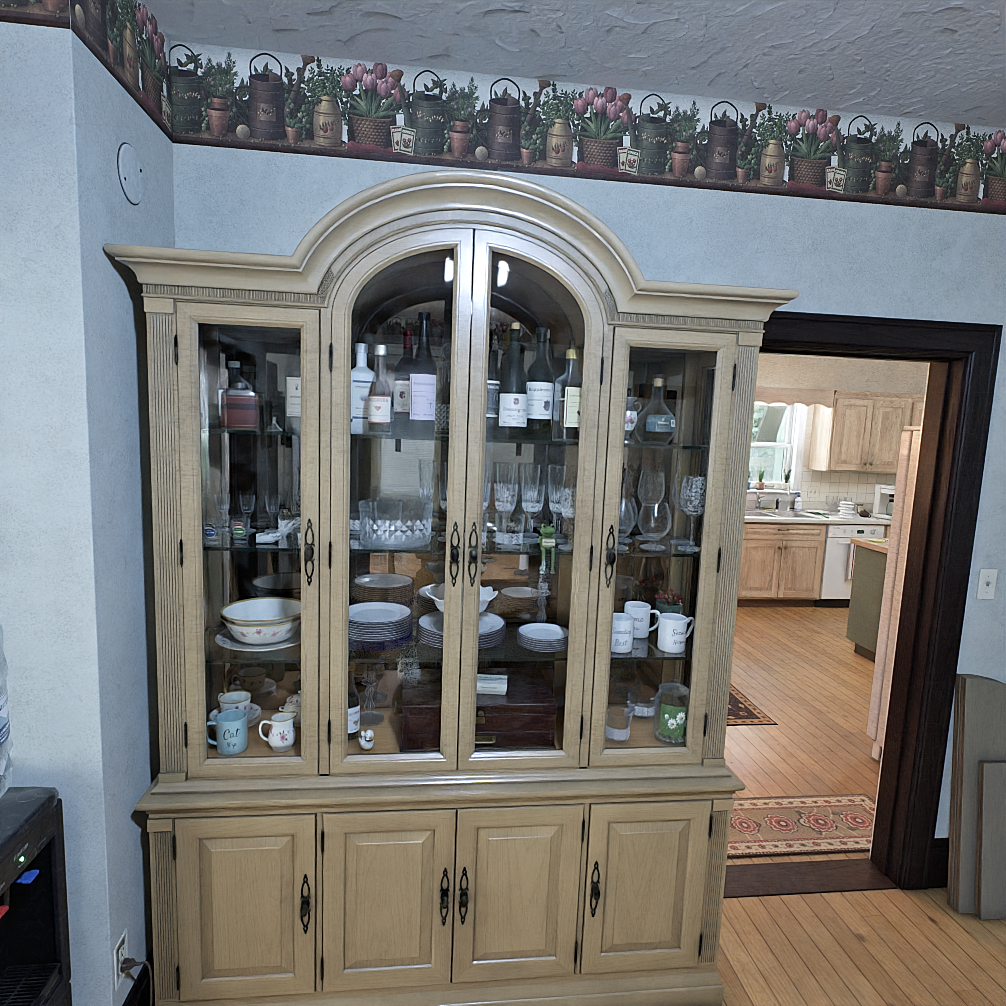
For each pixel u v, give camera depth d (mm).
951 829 2364
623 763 1819
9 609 1431
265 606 1932
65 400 1389
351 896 1738
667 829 1823
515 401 1712
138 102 1605
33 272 1349
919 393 6827
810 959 2099
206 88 1823
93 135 1397
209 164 1850
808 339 2110
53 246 1347
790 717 3896
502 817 1754
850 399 6384
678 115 1986
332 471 1618
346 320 1576
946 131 2093
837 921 2268
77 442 1403
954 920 2294
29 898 1405
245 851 1681
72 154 1329
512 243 1597
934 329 2157
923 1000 1961
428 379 1703
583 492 1702
